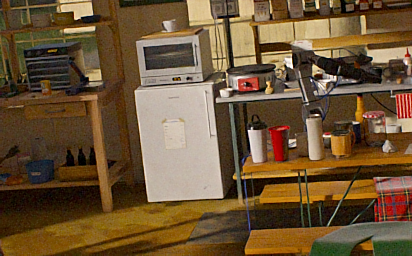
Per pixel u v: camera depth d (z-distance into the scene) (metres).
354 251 4.891
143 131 6.059
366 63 5.824
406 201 4.296
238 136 6.656
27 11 6.814
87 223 5.954
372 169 5.804
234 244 5.214
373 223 3.842
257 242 3.794
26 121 7.011
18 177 6.361
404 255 3.610
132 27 6.692
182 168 6.065
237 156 5.943
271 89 5.793
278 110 6.622
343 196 4.113
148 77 6.056
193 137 6.004
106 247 5.411
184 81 6.016
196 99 5.943
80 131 6.941
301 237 3.799
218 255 5.056
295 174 5.904
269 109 6.633
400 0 6.304
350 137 4.001
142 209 6.144
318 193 4.428
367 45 6.408
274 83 5.979
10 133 7.059
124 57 6.751
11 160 7.106
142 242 5.432
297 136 3.979
